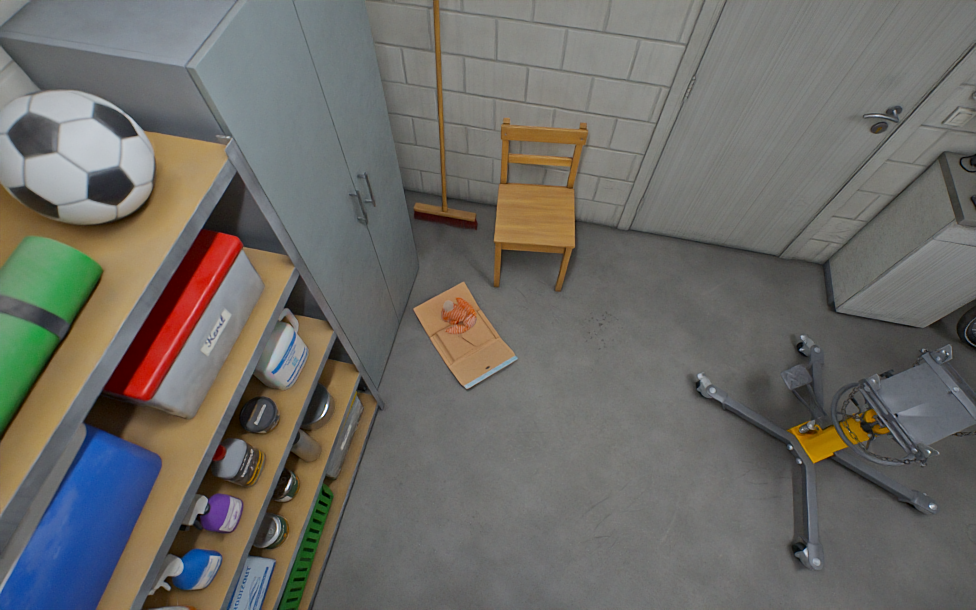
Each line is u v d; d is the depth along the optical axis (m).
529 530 2.251
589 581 2.157
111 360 0.809
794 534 2.257
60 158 0.746
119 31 0.956
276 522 1.697
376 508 2.286
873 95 2.030
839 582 2.168
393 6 2.141
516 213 2.532
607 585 2.151
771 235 2.844
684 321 2.768
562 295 2.838
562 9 1.999
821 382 2.501
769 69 2.029
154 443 1.117
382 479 2.347
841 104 2.091
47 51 0.951
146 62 0.922
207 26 0.967
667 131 2.376
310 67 1.297
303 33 1.239
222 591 1.327
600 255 2.973
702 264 2.951
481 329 2.699
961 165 2.125
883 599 2.140
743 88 2.123
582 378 2.601
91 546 0.926
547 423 2.485
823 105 2.112
